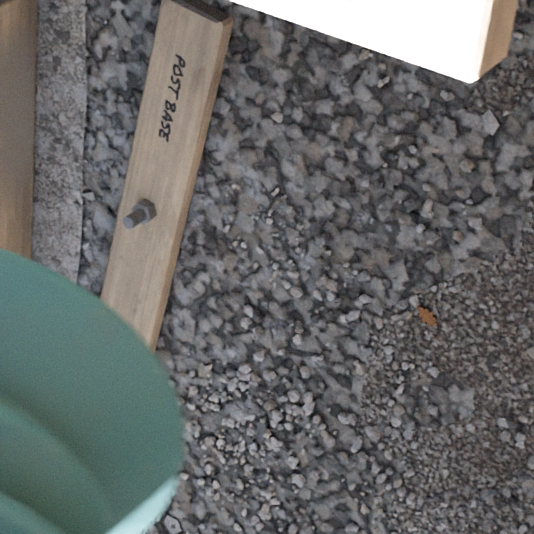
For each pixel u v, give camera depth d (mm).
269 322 1442
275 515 1554
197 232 1448
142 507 97
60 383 87
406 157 1292
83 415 88
